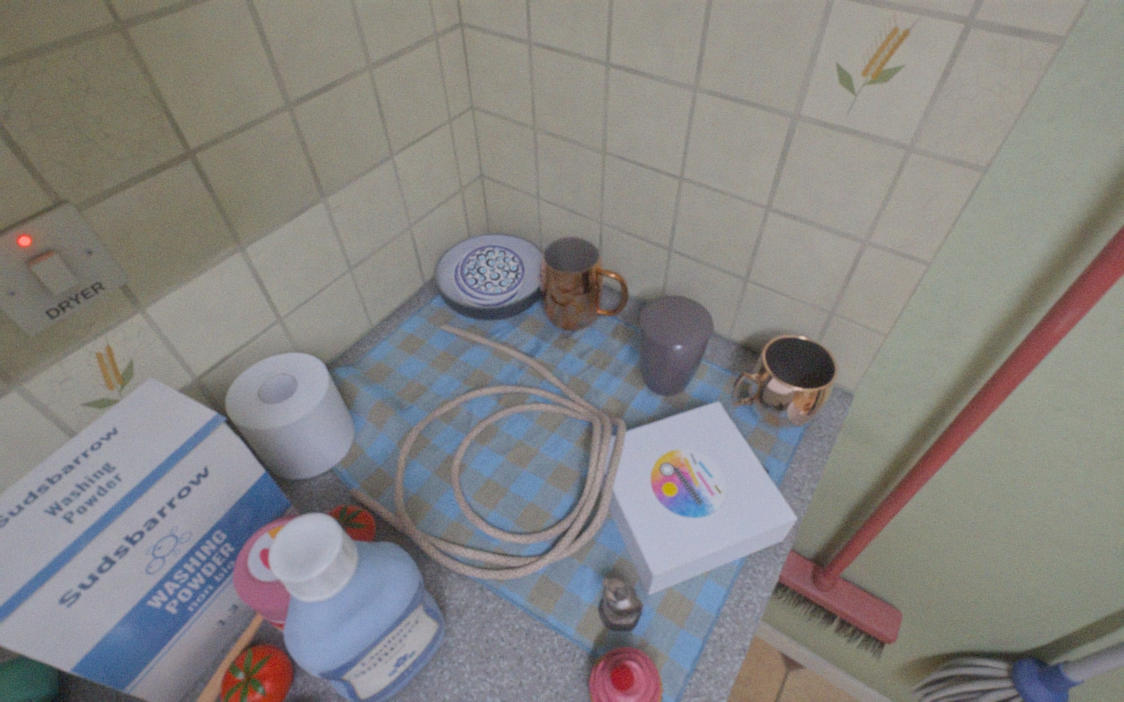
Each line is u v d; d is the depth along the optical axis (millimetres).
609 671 497
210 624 532
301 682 543
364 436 721
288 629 414
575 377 784
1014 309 585
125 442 451
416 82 724
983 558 828
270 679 508
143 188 514
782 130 602
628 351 815
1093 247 513
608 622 569
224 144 558
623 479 622
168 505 446
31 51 417
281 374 652
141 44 470
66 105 445
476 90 804
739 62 582
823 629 1216
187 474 452
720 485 618
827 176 605
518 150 832
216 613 534
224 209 585
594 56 669
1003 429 678
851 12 503
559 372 790
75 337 519
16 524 407
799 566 1050
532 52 713
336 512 610
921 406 723
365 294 804
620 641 566
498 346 809
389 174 750
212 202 572
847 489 897
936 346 659
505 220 949
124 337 554
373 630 432
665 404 755
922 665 1092
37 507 415
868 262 640
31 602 378
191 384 636
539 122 777
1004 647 926
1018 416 657
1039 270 549
